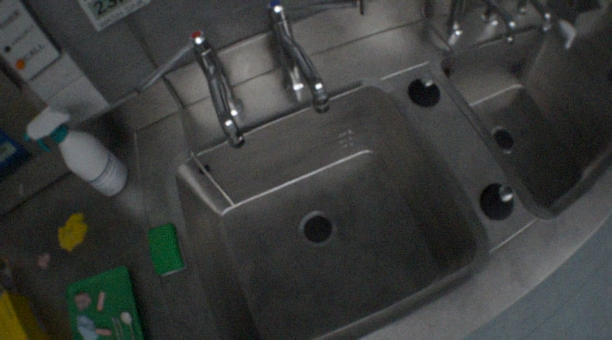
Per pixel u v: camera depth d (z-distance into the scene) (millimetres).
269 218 836
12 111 469
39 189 675
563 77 692
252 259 794
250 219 842
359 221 797
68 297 523
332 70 690
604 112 572
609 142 582
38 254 598
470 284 457
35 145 567
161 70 473
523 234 472
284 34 552
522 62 803
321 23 651
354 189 836
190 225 602
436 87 624
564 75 685
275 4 507
